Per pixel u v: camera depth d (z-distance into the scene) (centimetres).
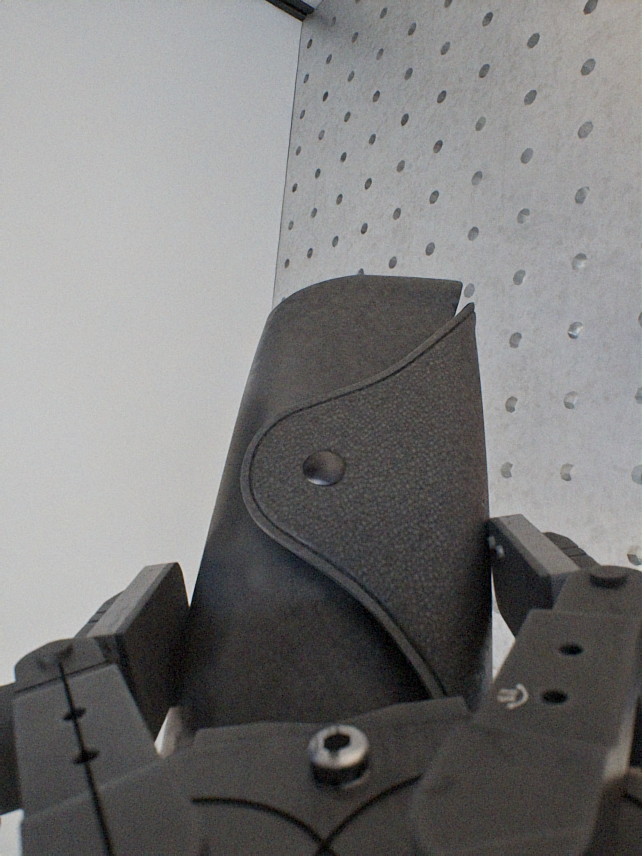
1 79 62.5
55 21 65.6
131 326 69.9
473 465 14.0
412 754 6.2
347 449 13.9
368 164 67.2
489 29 54.8
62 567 65.1
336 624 12.0
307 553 12.4
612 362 41.5
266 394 15.5
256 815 5.7
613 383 41.2
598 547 40.6
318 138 76.5
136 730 6.2
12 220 63.0
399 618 11.6
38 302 64.3
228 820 5.7
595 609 8.3
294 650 11.7
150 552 70.6
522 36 51.5
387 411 14.5
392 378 15.1
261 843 5.3
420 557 12.3
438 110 59.0
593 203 44.1
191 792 6.1
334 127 73.8
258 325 79.3
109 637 10.2
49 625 64.2
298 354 16.2
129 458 69.4
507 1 53.4
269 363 16.2
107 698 7.0
